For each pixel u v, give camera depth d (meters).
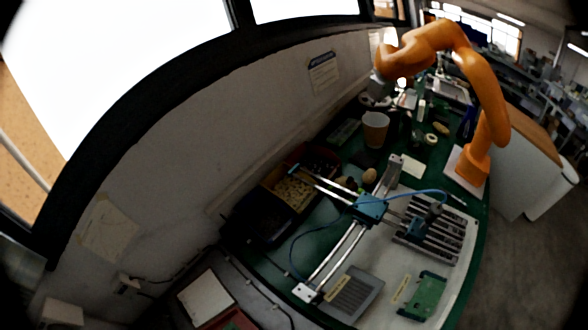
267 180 0.556
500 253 0.495
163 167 0.339
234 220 0.541
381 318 0.240
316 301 0.304
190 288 0.398
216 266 0.465
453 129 0.605
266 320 0.324
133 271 0.276
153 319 0.265
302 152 0.643
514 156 0.494
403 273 0.307
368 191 0.518
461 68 0.229
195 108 0.359
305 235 0.465
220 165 0.473
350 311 0.238
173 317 0.298
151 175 0.316
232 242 0.484
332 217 0.487
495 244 0.580
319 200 0.536
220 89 0.389
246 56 0.402
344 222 0.467
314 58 0.585
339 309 0.247
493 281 0.388
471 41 1.191
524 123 0.407
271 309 0.348
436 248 0.304
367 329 0.228
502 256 0.464
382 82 0.449
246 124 0.492
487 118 0.217
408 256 0.334
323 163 0.613
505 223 0.620
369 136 0.599
